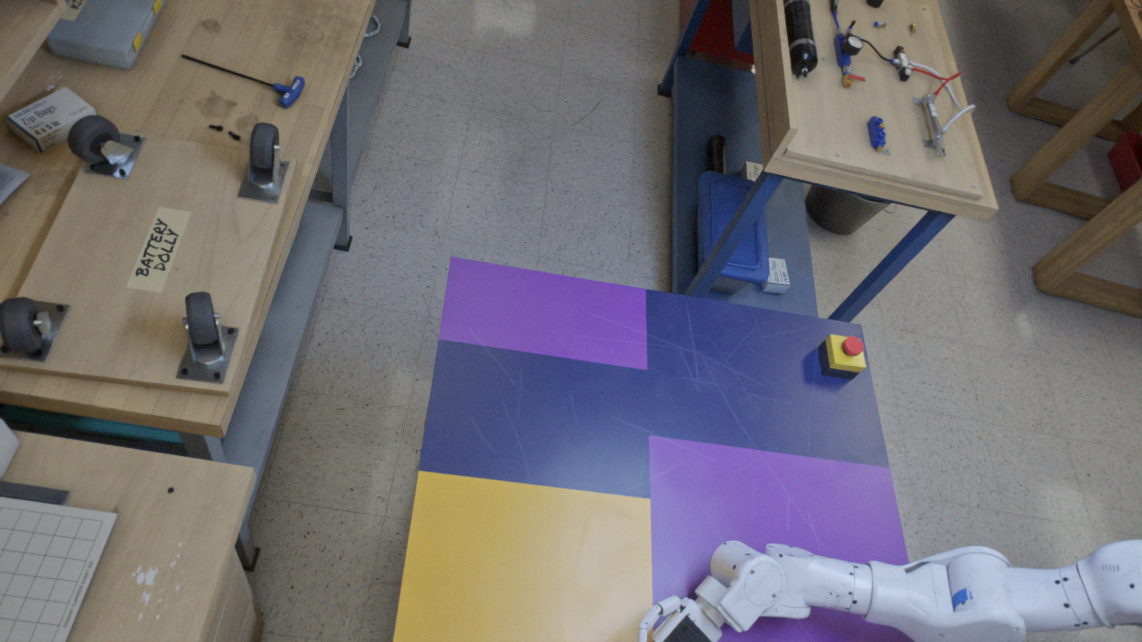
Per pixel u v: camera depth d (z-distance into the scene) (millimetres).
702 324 1634
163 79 1466
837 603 1234
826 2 2073
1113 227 2717
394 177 2624
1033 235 3195
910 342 2741
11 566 967
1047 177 3156
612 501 1383
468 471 1353
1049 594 1147
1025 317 2933
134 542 1040
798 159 1743
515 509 1336
